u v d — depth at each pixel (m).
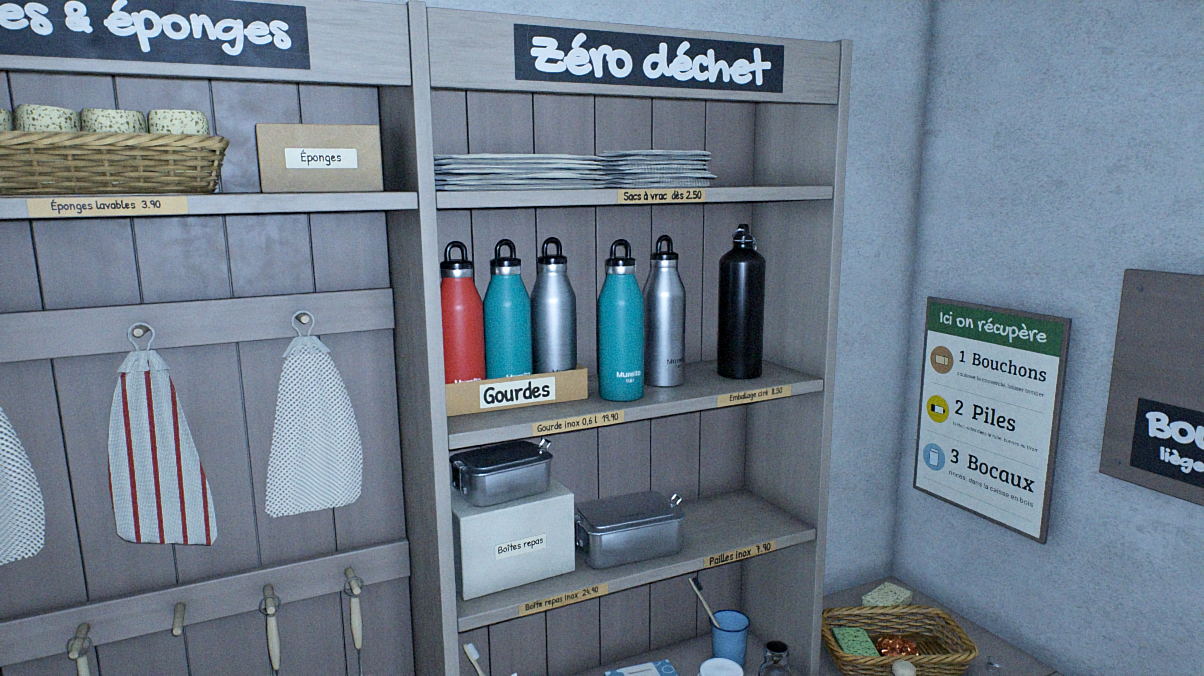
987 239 1.586
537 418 1.154
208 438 1.150
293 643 1.260
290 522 1.224
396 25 0.958
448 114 1.218
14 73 0.977
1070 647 1.508
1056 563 1.518
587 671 1.520
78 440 1.078
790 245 1.413
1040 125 1.462
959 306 1.623
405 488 1.284
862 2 1.568
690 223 1.445
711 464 1.566
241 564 1.202
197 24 0.867
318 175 0.994
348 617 1.292
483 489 1.186
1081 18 1.376
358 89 1.155
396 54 0.964
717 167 1.449
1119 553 1.406
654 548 1.307
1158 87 1.275
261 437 1.182
